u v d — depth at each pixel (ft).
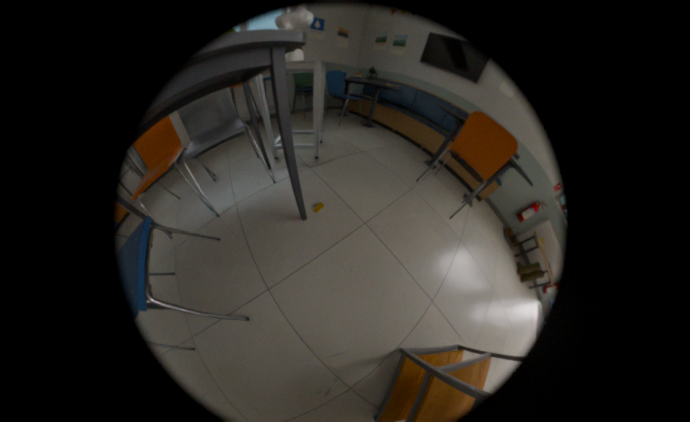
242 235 2.001
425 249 2.325
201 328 1.020
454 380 0.393
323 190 2.741
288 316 1.508
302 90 4.164
